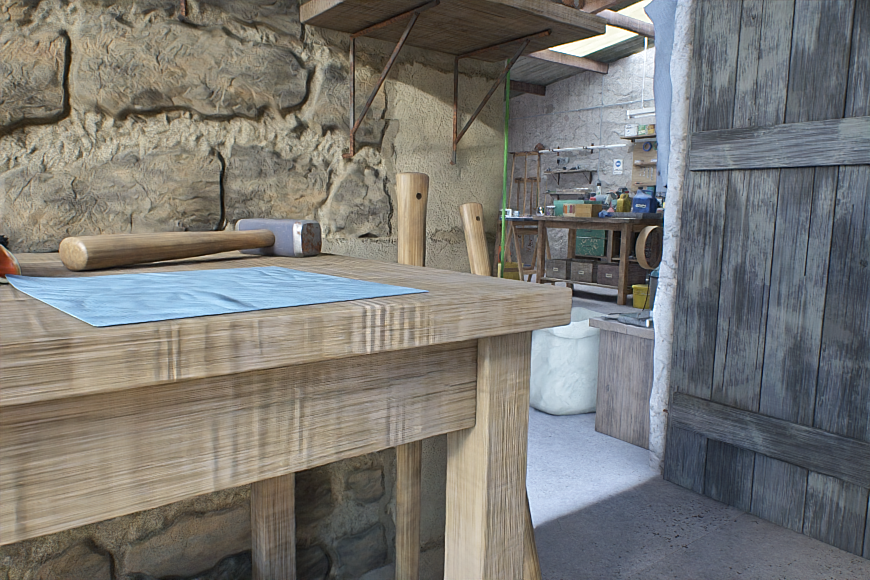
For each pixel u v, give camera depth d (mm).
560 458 2192
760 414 1730
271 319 318
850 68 1518
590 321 2411
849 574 1515
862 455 1531
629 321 2285
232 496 887
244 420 345
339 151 926
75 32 701
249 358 313
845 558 1586
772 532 1709
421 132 990
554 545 1622
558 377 2594
